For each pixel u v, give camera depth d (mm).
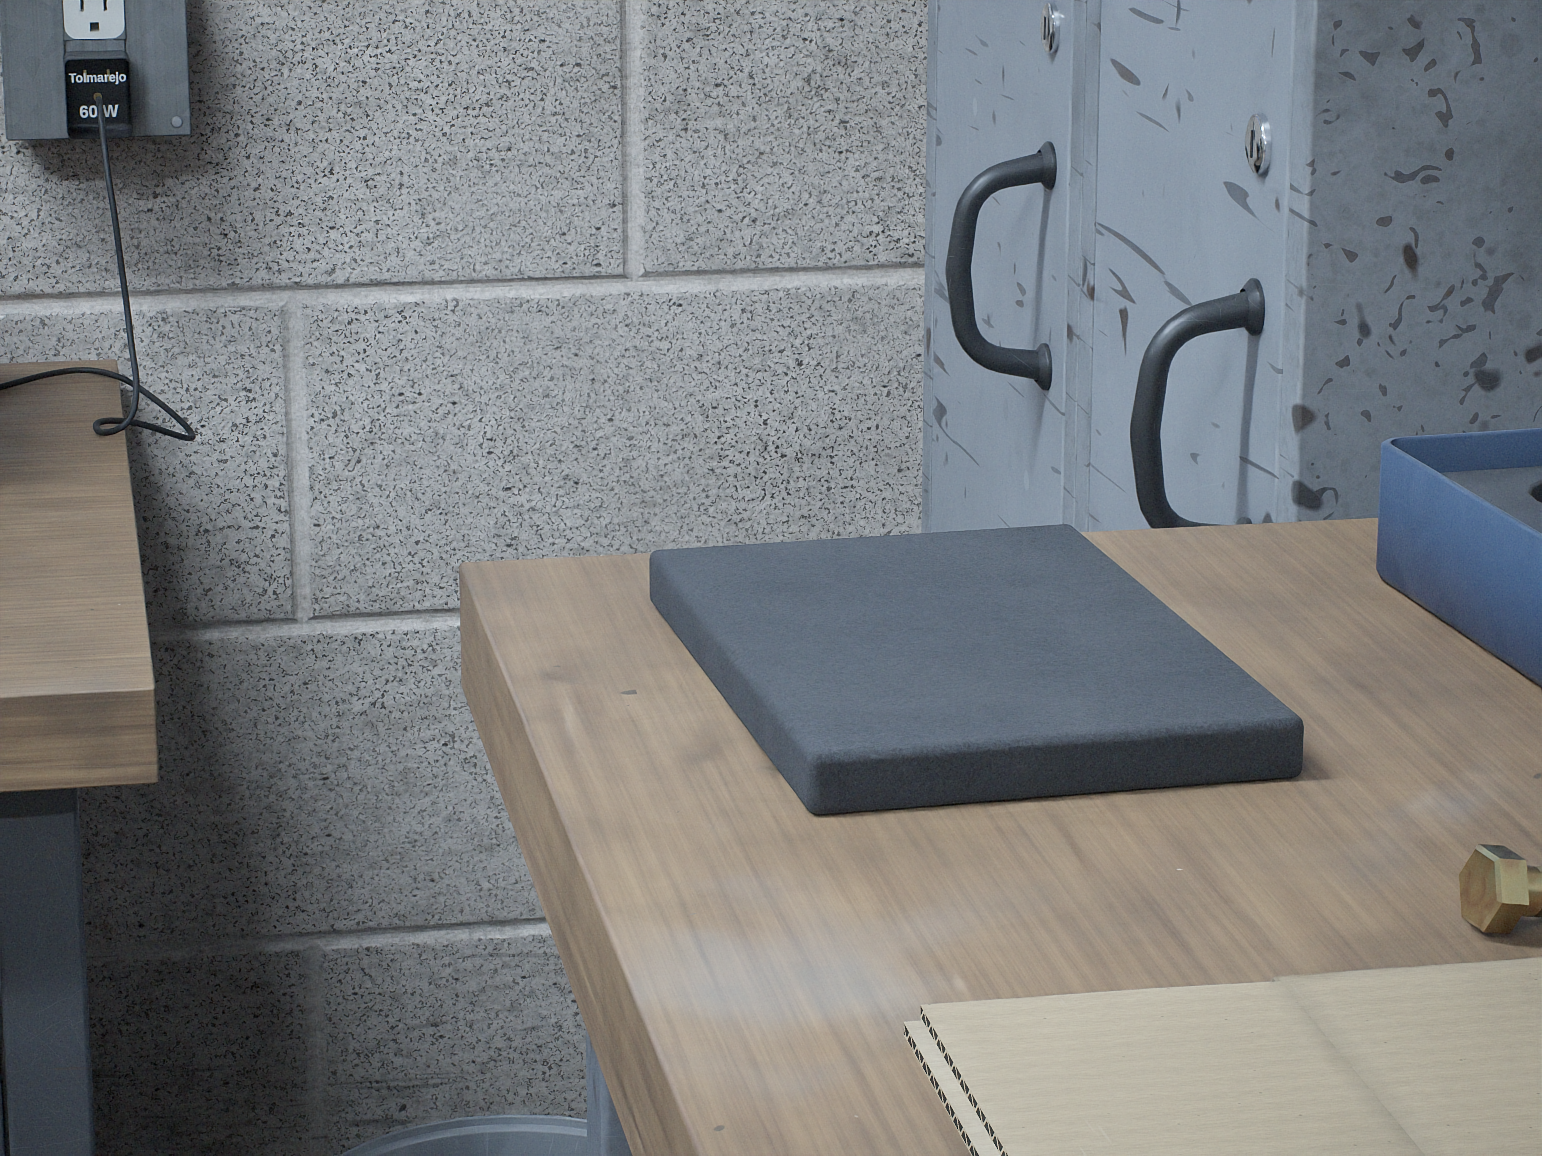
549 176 2328
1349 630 1214
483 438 2364
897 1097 869
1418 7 1361
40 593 1823
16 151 2266
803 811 1052
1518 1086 857
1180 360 1535
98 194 2281
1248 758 1072
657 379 2374
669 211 2347
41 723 1680
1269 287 1418
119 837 2389
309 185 2303
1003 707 1080
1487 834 1035
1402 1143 829
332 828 2413
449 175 2316
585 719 1128
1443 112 1373
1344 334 1388
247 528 2351
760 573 1209
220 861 2405
